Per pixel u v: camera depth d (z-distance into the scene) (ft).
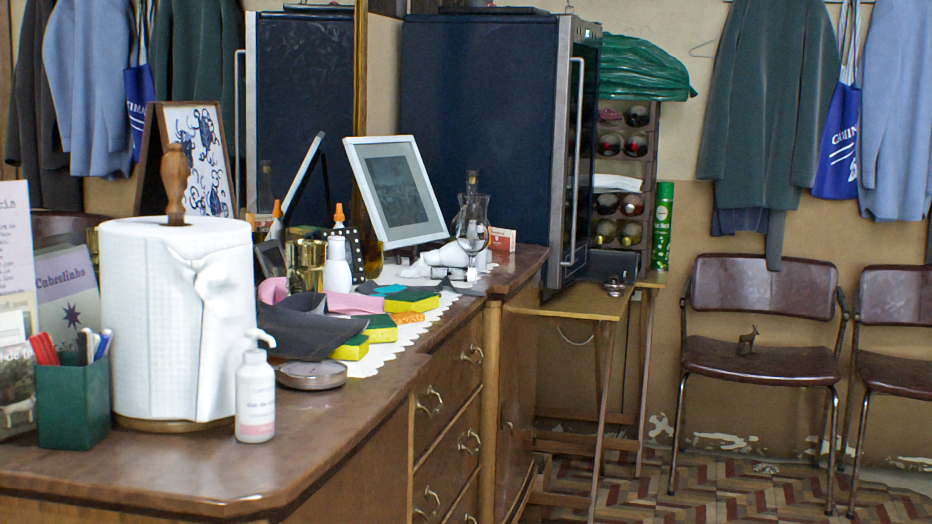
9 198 4.152
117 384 4.262
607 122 12.848
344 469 4.484
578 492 11.693
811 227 12.474
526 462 9.517
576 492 11.691
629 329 13.220
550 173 9.919
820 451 12.565
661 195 12.363
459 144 10.151
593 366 13.417
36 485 3.775
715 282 12.495
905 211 11.719
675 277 12.968
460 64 10.018
